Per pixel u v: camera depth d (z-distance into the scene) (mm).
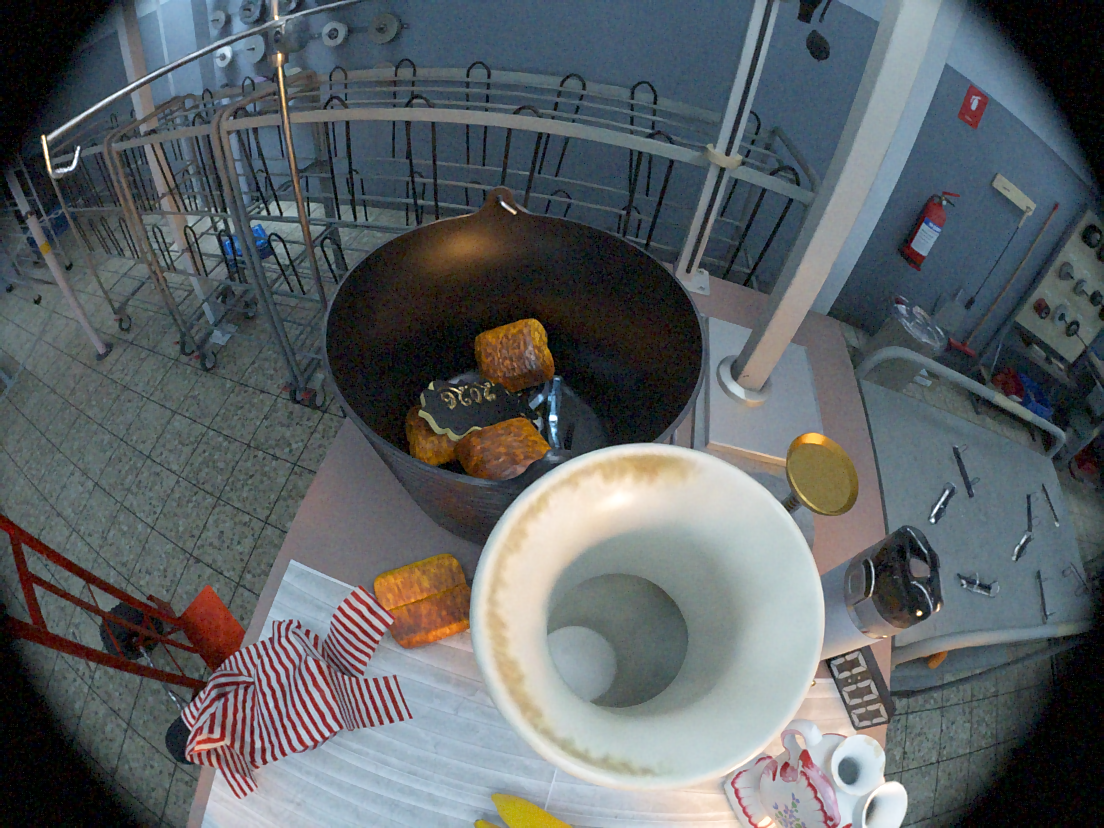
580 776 126
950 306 1948
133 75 766
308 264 2206
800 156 765
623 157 2073
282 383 1713
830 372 719
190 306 1950
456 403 484
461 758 337
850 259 918
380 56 1806
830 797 188
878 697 330
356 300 414
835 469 347
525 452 412
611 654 380
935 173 1510
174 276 2103
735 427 581
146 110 902
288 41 226
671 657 306
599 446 574
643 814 307
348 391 367
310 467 1504
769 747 350
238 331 1867
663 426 388
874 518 542
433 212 2558
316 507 484
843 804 180
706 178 646
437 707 368
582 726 149
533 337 543
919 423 715
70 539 1071
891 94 266
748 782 310
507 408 518
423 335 537
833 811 180
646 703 213
